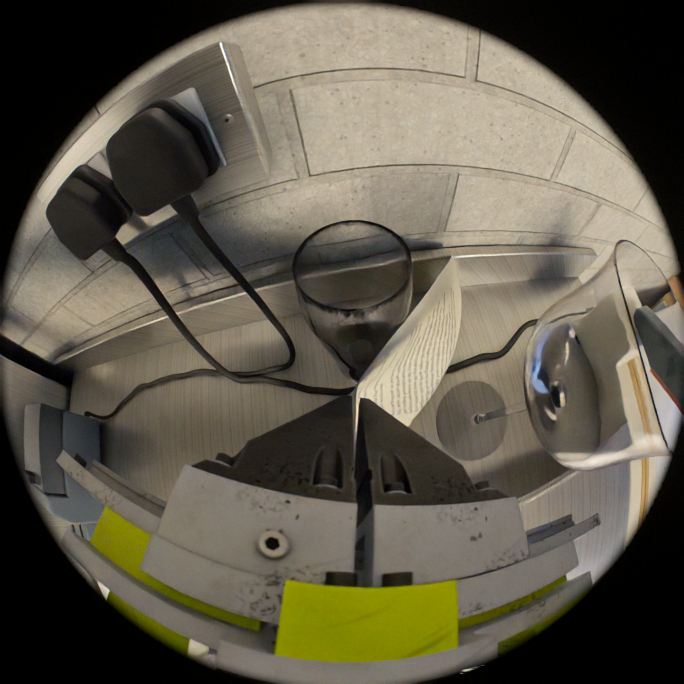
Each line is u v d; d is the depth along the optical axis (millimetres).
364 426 87
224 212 154
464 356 244
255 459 59
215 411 248
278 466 59
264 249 201
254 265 217
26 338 166
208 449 233
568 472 122
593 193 129
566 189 138
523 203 167
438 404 230
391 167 142
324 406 98
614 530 80
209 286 229
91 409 265
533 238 213
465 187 158
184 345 284
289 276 227
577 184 127
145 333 248
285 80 74
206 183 98
